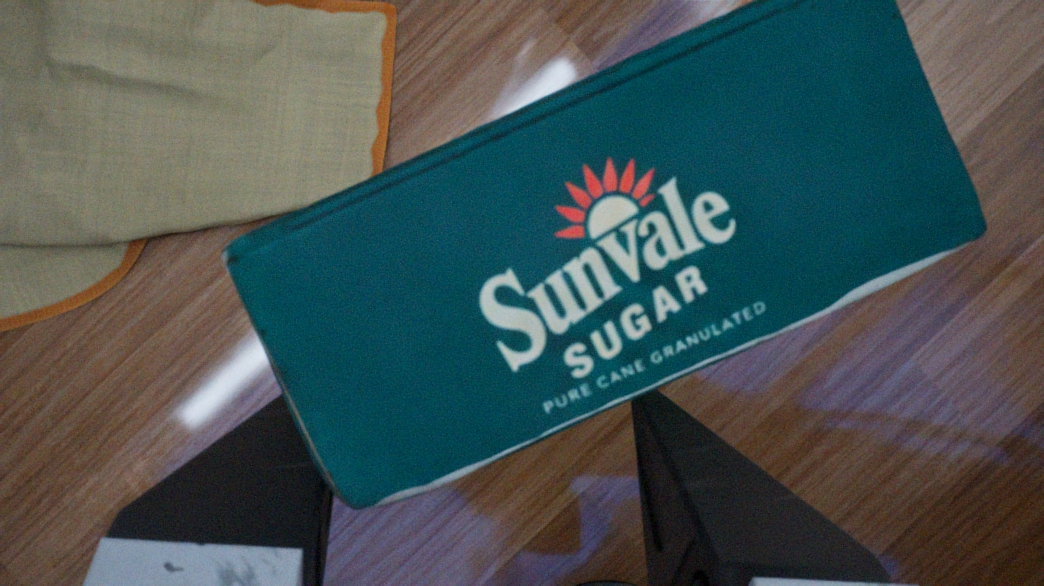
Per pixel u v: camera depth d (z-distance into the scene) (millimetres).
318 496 121
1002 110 282
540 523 284
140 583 93
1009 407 286
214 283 278
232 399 279
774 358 283
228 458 127
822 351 284
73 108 252
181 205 265
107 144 256
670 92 103
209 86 267
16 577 280
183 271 277
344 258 104
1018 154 283
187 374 279
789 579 107
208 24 263
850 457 285
